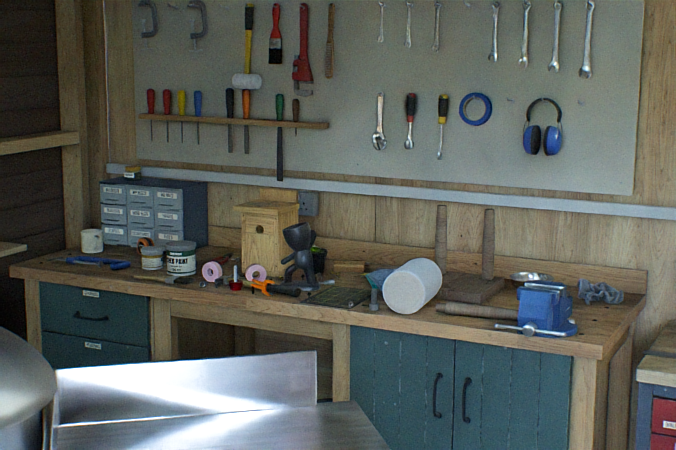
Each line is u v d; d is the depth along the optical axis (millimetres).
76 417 2447
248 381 2527
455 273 3761
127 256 4154
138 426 2442
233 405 2529
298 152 4105
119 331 3861
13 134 4167
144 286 3742
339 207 4102
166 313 3781
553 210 3739
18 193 4217
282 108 4066
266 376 2535
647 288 3643
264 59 4102
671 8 3460
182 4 4220
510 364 3228
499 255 3835
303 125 4008
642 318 3668
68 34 4294
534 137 3614
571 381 3186
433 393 3307
